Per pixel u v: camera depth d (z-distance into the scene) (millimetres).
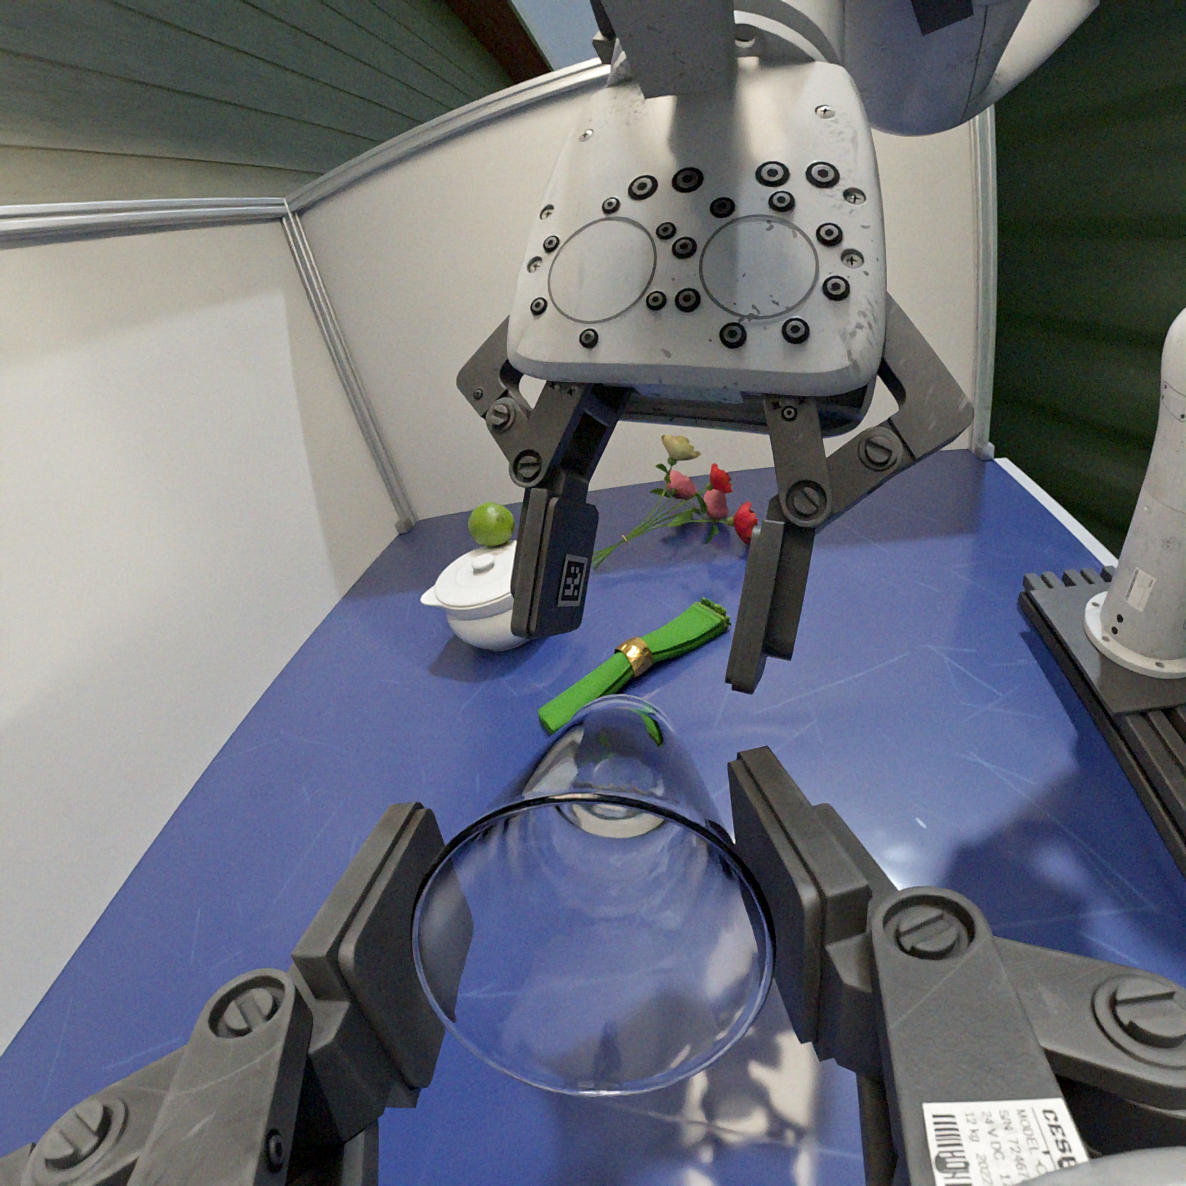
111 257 492
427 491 1136
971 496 717
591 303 121
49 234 406
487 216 773
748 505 713
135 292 533
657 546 819
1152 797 282
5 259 370
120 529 534
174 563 613
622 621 685
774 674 541
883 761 417
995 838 325
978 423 790
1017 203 997
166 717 576
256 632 750
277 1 818
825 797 408
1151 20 541
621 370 122
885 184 628
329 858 467
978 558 597
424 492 1139
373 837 73
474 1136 247
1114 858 273
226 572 702
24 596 412
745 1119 230
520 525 146
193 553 645
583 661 638
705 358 112
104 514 512
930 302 718
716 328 109
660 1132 234
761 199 101
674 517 885
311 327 886
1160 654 329
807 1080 239
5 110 389
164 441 598
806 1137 212
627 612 698
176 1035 316
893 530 697
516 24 2039
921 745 417
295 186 959
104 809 469
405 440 1068
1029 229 1012
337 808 523
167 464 604
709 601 628
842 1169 193
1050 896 274
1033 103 816
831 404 144
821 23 94
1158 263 757
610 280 118
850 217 96
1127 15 570
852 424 137
